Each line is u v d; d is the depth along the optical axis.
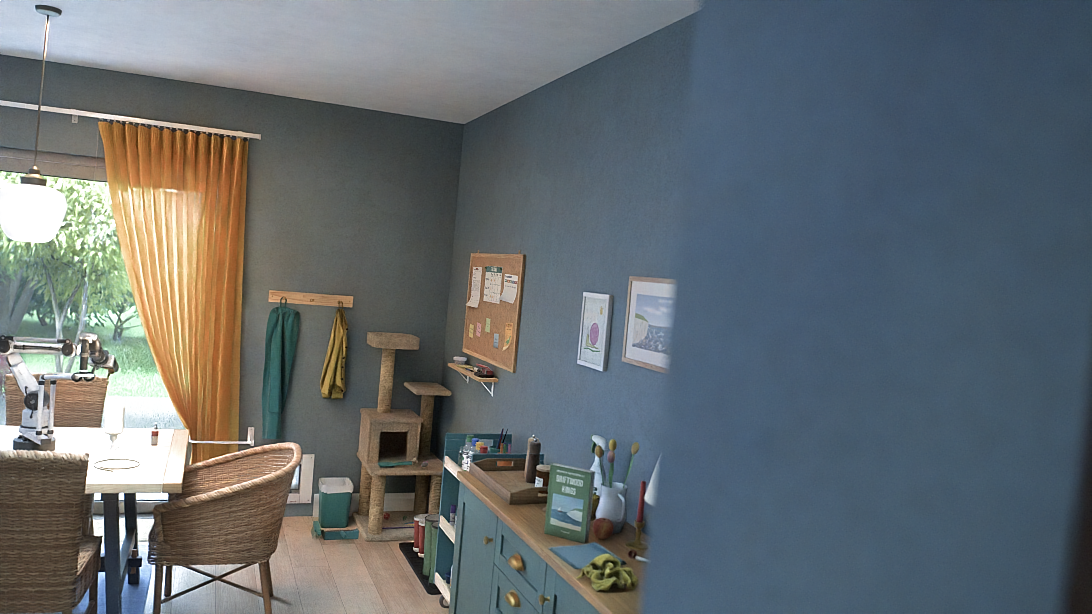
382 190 5.156
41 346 3.255
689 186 0.628
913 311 0.417
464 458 3.780
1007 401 0.363
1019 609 0.348
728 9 0.594
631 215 3.089
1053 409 0.342
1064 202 0.344
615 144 3.257
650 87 3.021
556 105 3.866
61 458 2.604
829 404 0.470
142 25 3.523
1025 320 0.357
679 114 2.814
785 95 0.527
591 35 3.141
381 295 5.197
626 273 3.094
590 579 2.304
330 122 5.006
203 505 3.258
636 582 2.261
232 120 4.788
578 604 2.288
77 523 2.693
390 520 5.077
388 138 5.149
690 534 0.592
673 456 0.621
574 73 3.693
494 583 2.931
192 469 3.762
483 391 4.565
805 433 0.487
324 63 3.975
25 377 3.251
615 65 3.307
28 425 3.239
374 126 5.110
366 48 3.626
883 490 0.427
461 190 5.271
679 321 0.628
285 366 4.974
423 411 5.216
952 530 0.385
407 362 5.290
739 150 0.570
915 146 0.423
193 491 3.766
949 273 0.398
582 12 2.877
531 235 4.048
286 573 4.148
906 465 0.414
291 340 4.951
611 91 3.325
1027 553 0.347
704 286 0.599
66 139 4.459
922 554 0.400
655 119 2.969
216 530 3.298
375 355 5.207
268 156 4.880
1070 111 0.343
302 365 5.037
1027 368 0.355
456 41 3.392
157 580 3.255
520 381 4.044
